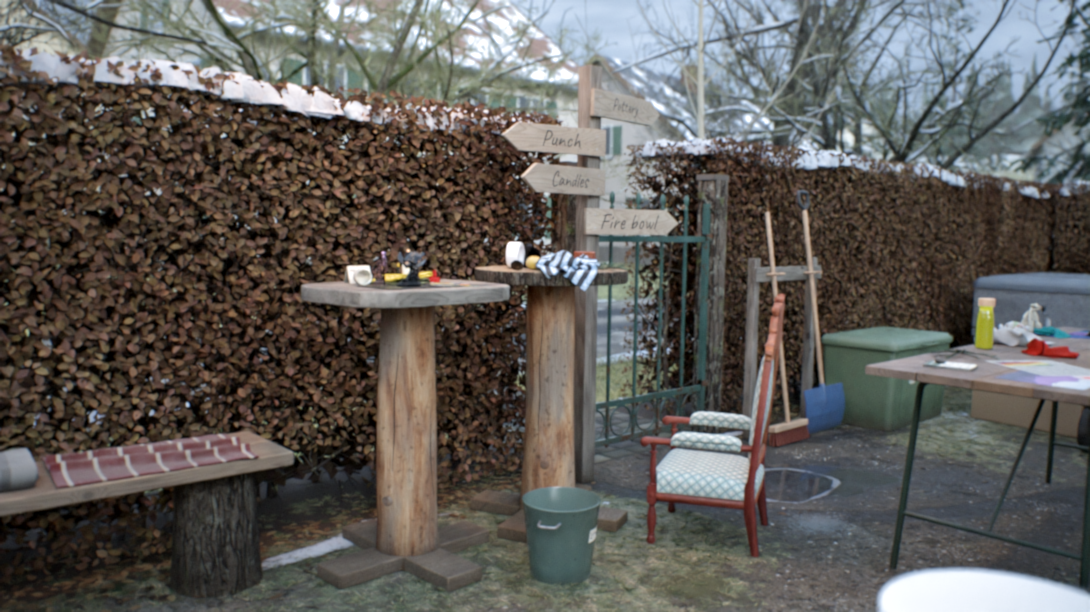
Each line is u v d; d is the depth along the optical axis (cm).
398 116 354.2
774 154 542.5
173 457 267.5
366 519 351.6
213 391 311.3
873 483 412.8
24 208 269.9
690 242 523.8
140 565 299.1
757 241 541.5
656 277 567.3
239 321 318.8
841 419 533.3
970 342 762.8
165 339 323.2
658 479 326.5
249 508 283.3
